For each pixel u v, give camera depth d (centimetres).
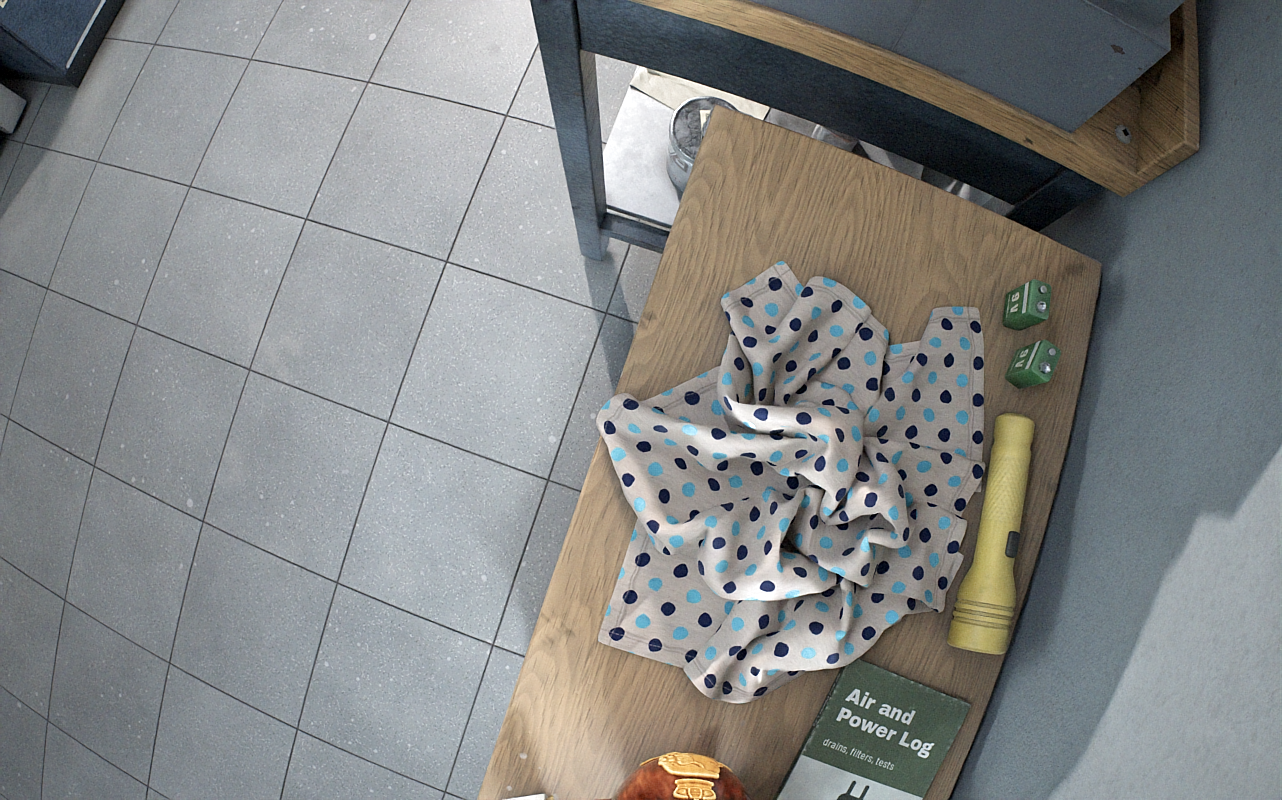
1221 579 32.7
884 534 47.1
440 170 140.0
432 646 133.0
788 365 53.3
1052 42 40.3
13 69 133.7
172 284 139.2
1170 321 44.6
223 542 135.0
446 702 132.2
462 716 132.0
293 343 137.7
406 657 132.9
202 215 140.2
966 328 53.4
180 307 138.7
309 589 134.1
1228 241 38.8
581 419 135.9
